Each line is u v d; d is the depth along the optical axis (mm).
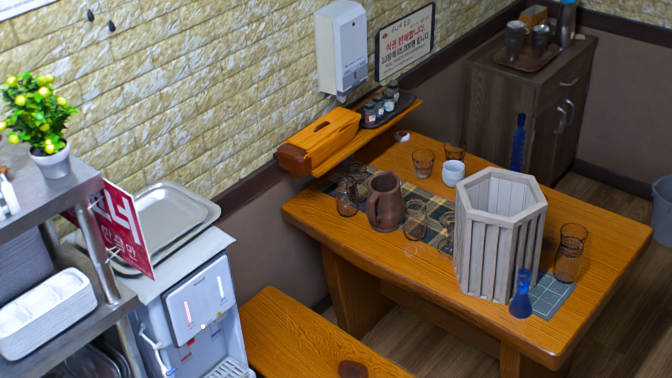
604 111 3565
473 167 2696
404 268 2278
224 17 2080
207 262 1815
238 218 2461
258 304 2607
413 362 2887
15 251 1507
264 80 2313
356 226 2453
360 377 2326
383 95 2626
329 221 2481
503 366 2254
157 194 1976
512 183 2123
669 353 2865
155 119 2023
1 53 1617
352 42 2401
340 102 2672
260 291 2661
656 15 3165
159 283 1721
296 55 2384
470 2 3145
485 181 2139
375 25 2664
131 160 2008
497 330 2084
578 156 3797
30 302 1536
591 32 3405
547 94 3153
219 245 1829
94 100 1846
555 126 3381
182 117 2095
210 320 1893
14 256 1506
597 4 3320
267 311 2577
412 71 2946
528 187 2094
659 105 3358
